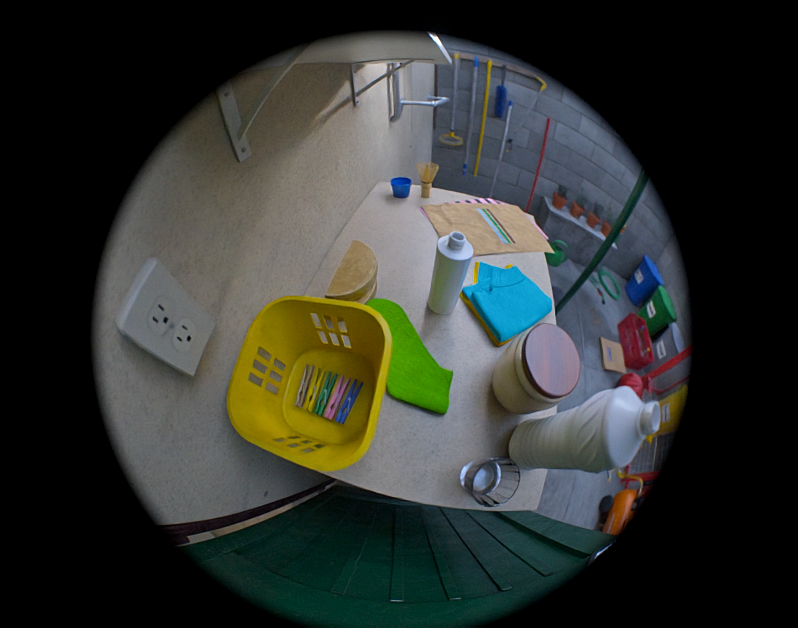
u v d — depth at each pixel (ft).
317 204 1.297
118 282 0.249
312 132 0.893
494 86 2.408
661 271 3.257
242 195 0.694
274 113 0.564
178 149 0.263
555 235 5.113
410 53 0.479
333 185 1.384
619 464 0.294
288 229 1.116
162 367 0.501
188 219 0.477
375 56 0.543
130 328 0.284
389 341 0.848
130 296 0.281
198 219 0.525
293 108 0.641
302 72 0.478
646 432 0.239
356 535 1.440
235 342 0.937
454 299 1.211
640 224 3.135
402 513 2.257
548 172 4.064
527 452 0.788
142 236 0.300
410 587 0.671
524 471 0.916
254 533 0.879
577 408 0.584
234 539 0.681
